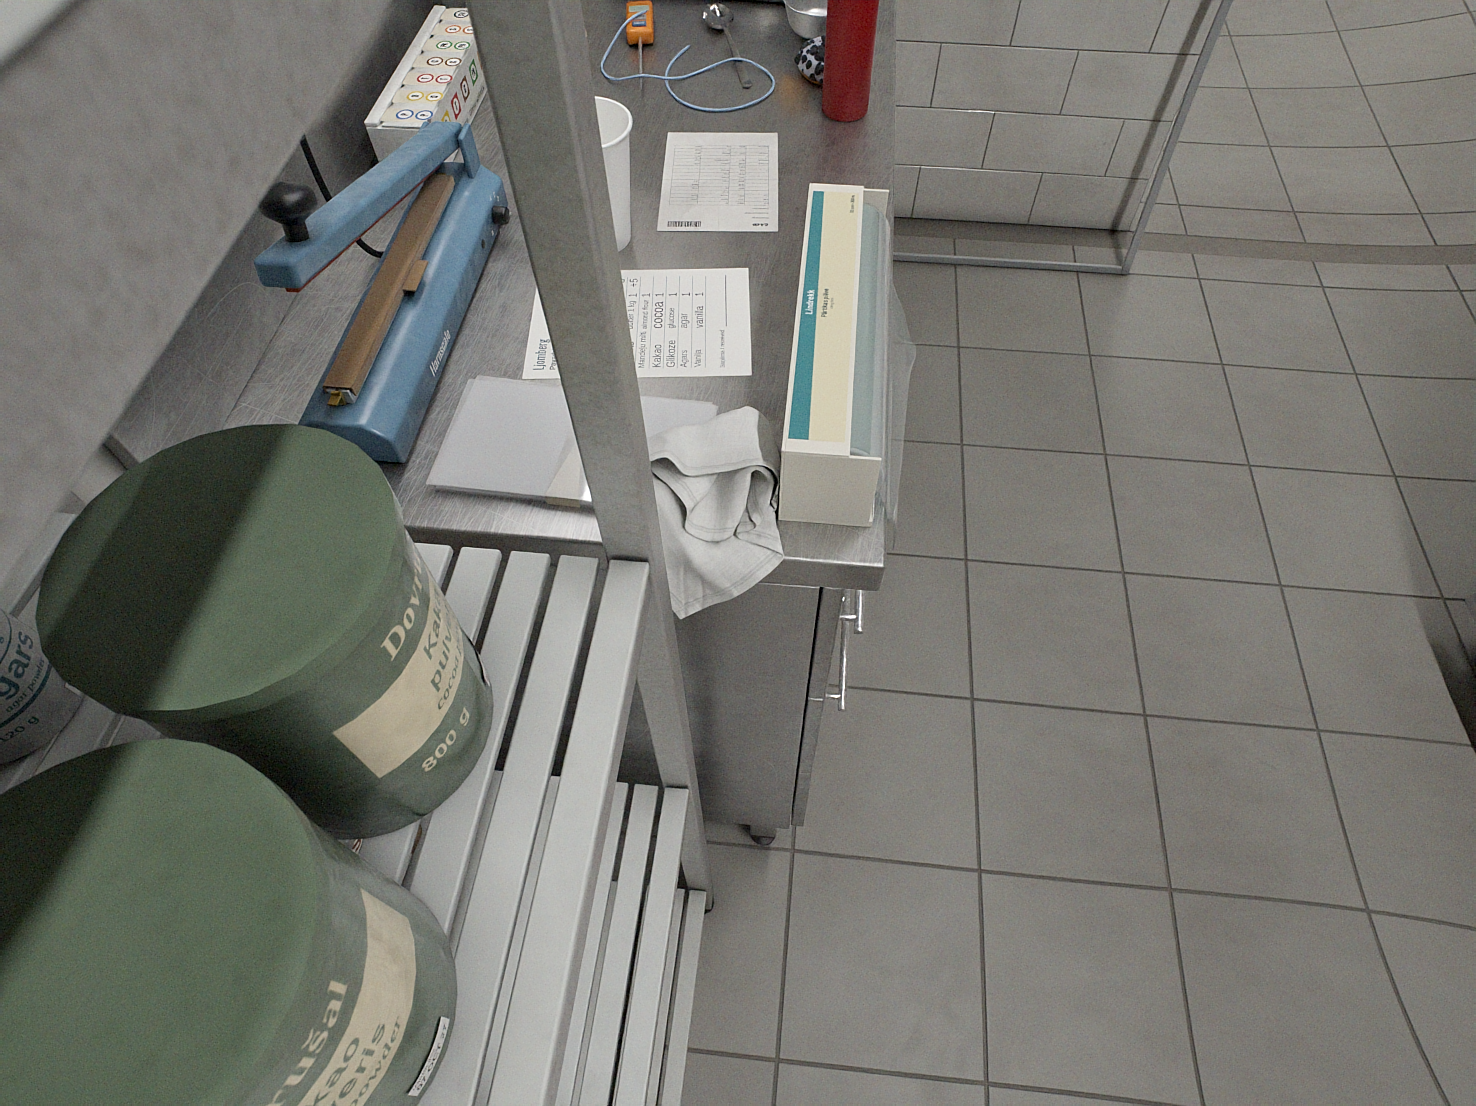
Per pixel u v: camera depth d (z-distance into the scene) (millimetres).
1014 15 1890
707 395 798
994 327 2103
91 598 327
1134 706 1571
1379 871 1411
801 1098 1252
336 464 360
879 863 1428
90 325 112
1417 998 1318
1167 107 2016
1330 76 2673
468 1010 401
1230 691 1585
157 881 270
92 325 113
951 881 1412
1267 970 1333
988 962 1346
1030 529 1783
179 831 279
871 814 1471
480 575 529
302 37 152
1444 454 1876
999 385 2001
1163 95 1995
